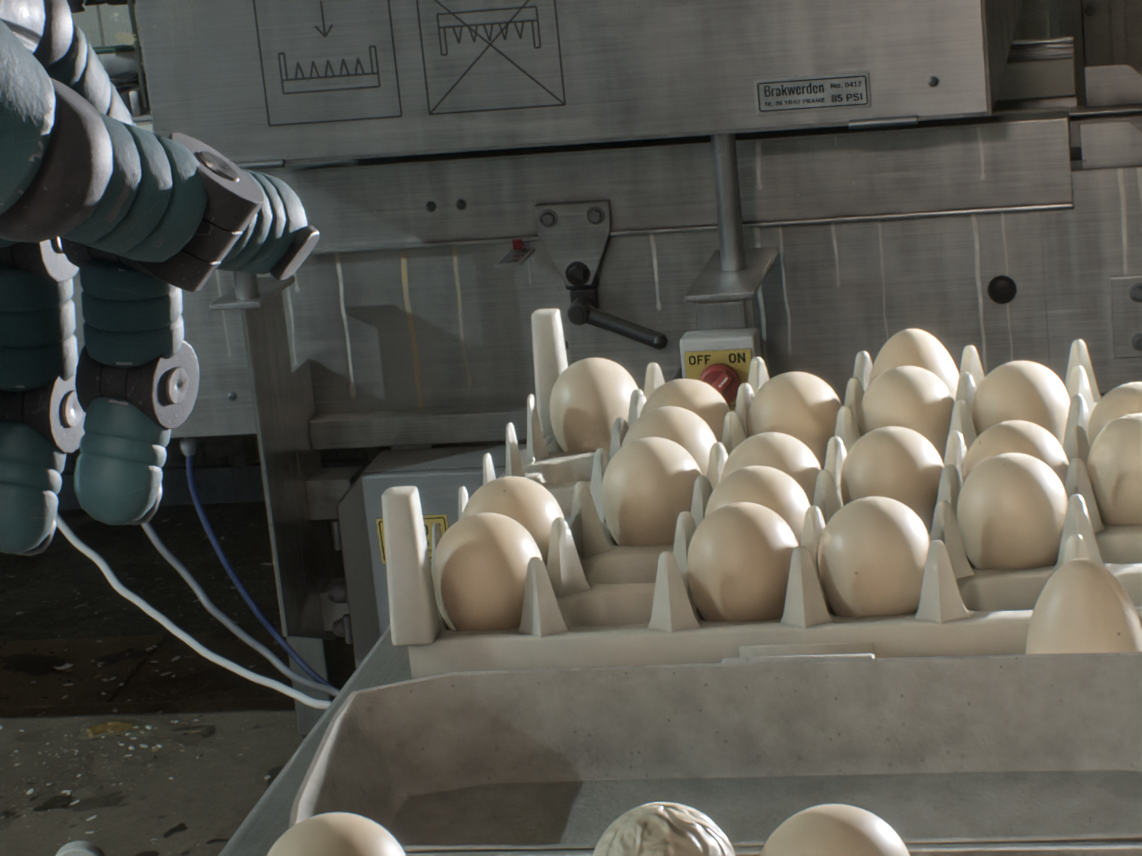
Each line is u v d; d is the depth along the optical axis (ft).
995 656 2.930
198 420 9.294
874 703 2.952
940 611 3.375
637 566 3.762
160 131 8.418
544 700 3.021
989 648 3.371
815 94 8.025
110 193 1.272
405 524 3.459
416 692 3.034
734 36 8.028
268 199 1.394
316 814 2.855
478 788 3.025
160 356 1.442
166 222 1.310
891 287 8.753
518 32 8.140
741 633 3.420
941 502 3.520
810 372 8.871
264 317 8.727
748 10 8.002
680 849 2.530
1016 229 8.634
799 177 8.676
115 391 1.447
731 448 4.052
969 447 3.997
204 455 15.222
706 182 8.734
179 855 10.415
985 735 2.934
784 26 7.995
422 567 3.474
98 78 1.351
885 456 3.723
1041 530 3.534
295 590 8.906
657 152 8.737
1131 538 3.640
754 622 3.444
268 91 8.324
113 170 1.269
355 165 8.939
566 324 8.977
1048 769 2.913
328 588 9.196
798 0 7.969
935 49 7.934
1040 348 8.716
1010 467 3.550
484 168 8.852
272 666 12.421
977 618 3.378
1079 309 8.663
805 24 7.983
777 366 8.885
